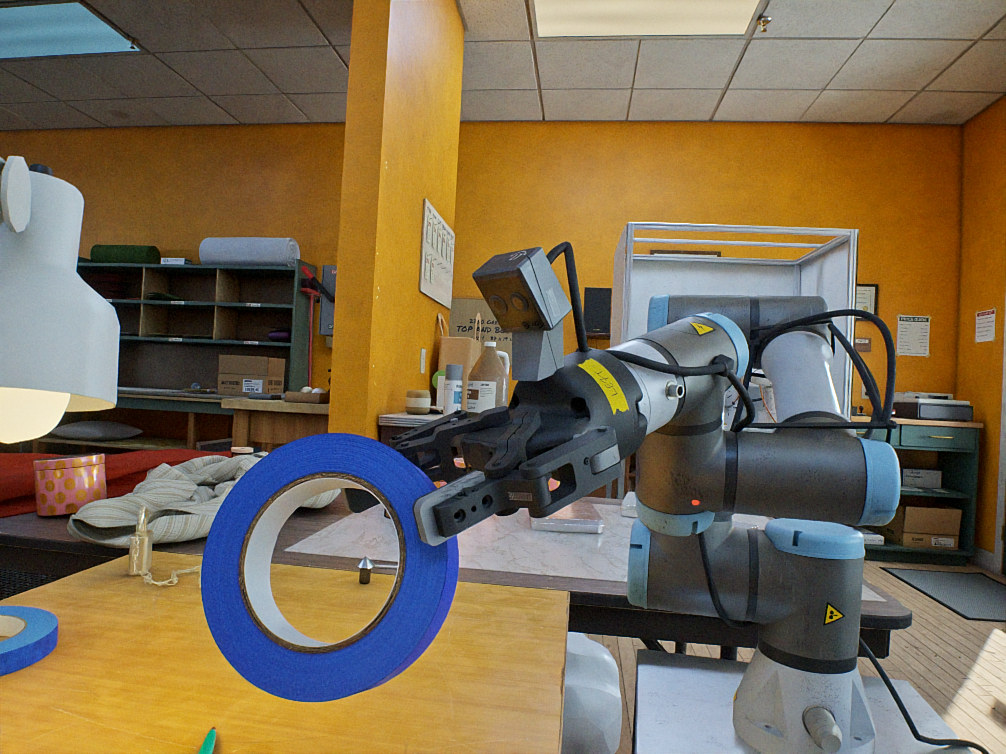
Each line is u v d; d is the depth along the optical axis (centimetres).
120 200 516.8
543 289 34.4
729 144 454.3
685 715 63.6
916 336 435.0
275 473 31.3
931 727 62.4
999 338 386.1
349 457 31.0
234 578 29.8
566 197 468.9
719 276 384.6
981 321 405.1
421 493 29.8
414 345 281.3
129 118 499.4
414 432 38.8
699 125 457.3
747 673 61.8
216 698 45.5
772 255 448.9
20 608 55.0
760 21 326.7
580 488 30.0
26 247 36.4
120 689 45.8
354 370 223.3
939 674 230.1
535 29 349.3
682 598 60.3
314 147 495.4
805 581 57.0
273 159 499.7
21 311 33.5
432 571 28.5
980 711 202.0
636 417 37.2
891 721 63.5
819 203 445.4
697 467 45.8
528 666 53.9
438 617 28.6
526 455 33.1
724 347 44.4
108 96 459.2
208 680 48.1
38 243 36.8
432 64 287.2
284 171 498.2
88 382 36.1
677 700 66.7
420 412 248.2
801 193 447.1
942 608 307.3
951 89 385.6
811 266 360.7
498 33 356.1
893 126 439.7
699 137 457.2
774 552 58.9
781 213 448.7
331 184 492.9
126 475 135.1
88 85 441.7
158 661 50.7
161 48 386.9
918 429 392.8
